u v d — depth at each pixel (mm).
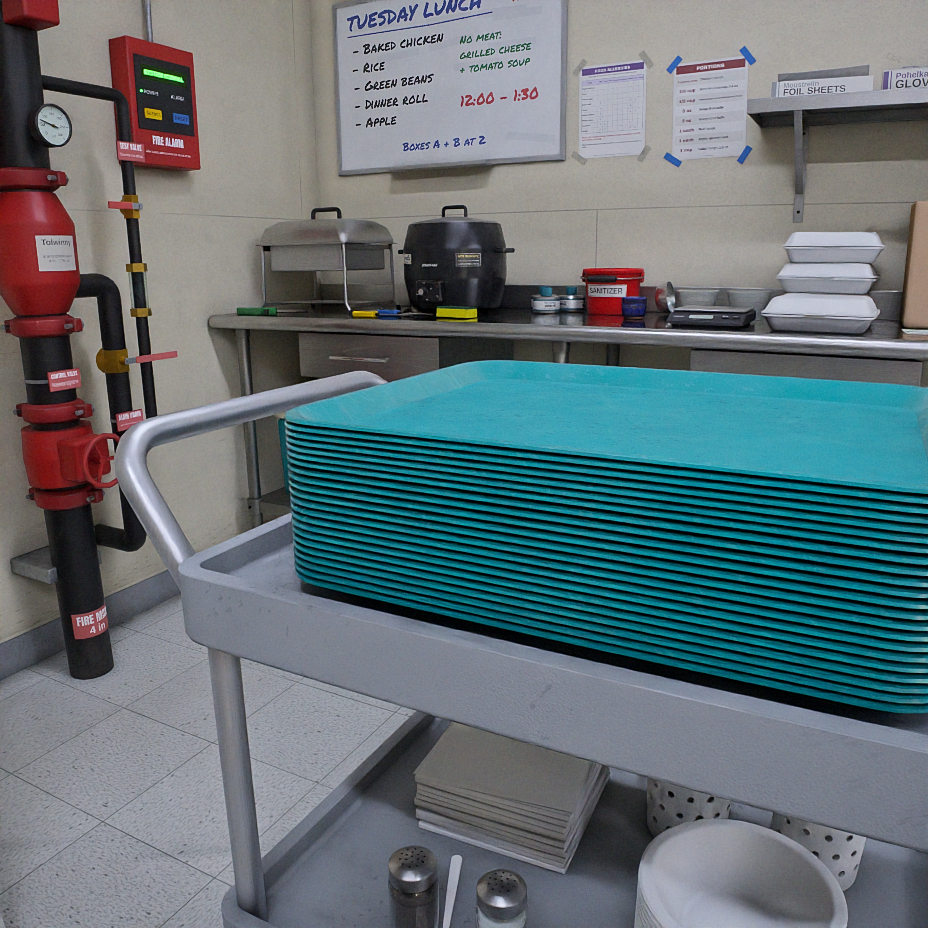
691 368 1871
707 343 1812
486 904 615
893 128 2055
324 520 557
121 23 2130
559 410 657
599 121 2421
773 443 534
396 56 2685
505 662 456
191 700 1942
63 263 1786
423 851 664
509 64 2505
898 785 364
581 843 778
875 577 388
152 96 2166
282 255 2593
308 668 535
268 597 537
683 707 409
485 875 640
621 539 450
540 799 745
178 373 2471
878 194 2109
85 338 2157
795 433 564
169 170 2346
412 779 881
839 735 373
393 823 810
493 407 673
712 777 410
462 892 718
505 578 499
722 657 436
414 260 2381
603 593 463
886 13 1999
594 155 2453
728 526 418
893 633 391
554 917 687
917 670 392
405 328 2188
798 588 408
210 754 1725
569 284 2589
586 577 468
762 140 2216
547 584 479
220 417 710
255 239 2709
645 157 2382
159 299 2371
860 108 2044
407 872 643
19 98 1687
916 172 2053
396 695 502
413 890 640
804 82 1954
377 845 779
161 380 2414
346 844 780
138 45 2105
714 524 422
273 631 543
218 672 607
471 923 682
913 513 381
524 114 2521
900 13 1984
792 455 502
